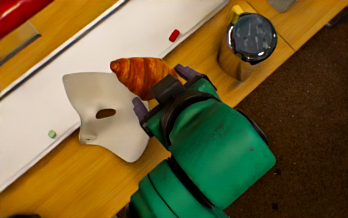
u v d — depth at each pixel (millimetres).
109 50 638
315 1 708
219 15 669
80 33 629
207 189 239
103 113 619
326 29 1639
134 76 446
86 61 632
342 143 1535
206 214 258
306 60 1603
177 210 244
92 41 640
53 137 595
